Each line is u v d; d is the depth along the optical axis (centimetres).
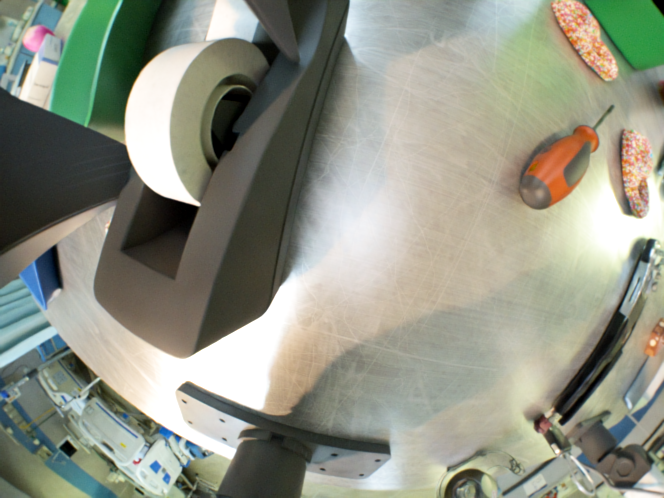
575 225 7.4
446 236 8.8
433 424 12.2
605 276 7.5
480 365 10.5
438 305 9.8
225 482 8.6
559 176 5.1
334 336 10.8
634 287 6.2
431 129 7.6
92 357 17.4
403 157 8.2
